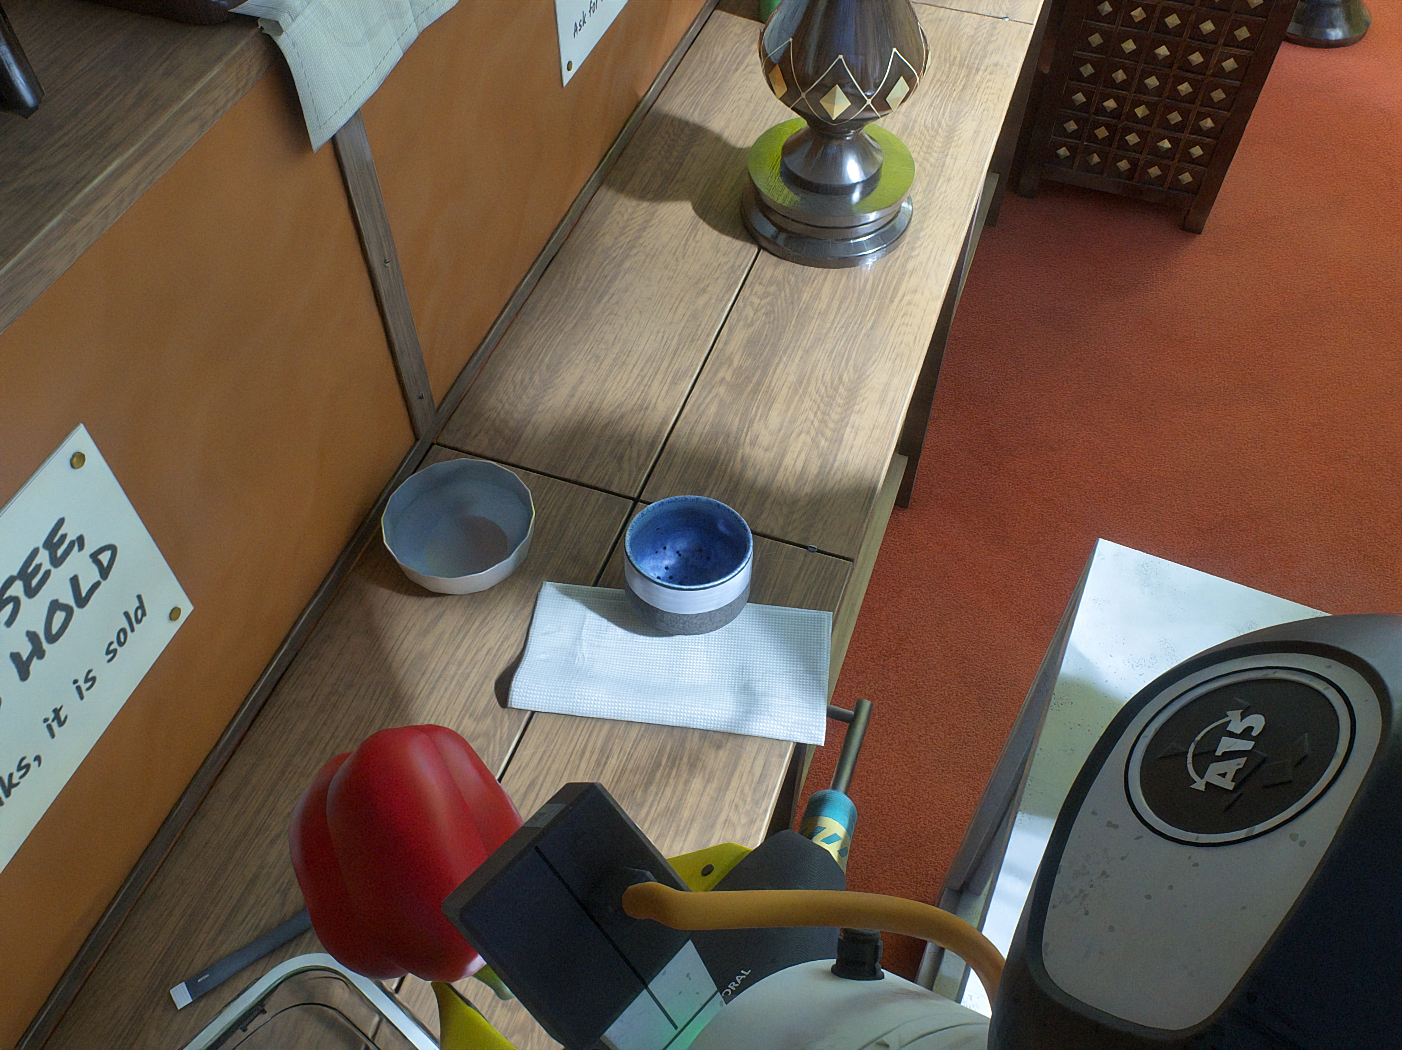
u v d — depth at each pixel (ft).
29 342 1.618
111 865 2.116
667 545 2.616
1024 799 2.499
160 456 1.944
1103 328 6.938
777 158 3.310
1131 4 6.558
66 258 1.632
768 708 2.420
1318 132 8.131
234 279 2.004
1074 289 7.139
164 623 2.066
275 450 2.261
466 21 2.516
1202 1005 0.542
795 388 3.004
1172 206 7.628
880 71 2.874
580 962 0.852
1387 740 0.567
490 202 2.858
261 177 2.000
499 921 0.836
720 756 2.386
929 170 3.552
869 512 2.768
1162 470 6.287
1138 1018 0.562
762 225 3.316
